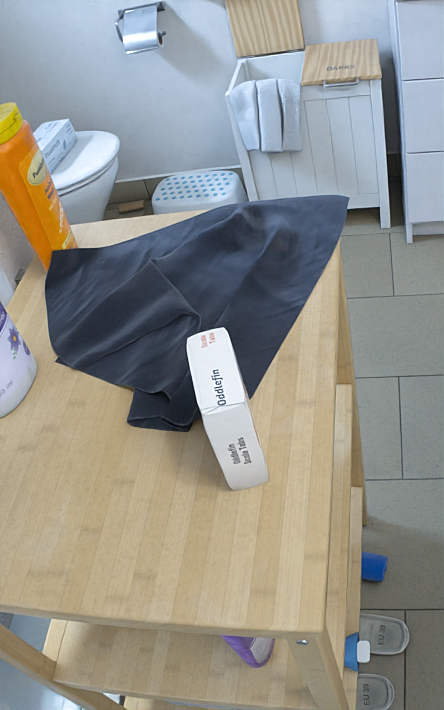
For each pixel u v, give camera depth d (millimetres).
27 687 1144
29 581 485
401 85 1546
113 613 454
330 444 524
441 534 1271
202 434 556
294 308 641
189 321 650
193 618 441
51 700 1119
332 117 1737
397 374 1584
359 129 1754
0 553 507
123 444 565
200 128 2157
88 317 664
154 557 481
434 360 1592
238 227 734
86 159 1786
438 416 1473
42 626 1233
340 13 1790
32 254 861
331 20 1811
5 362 593
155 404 585
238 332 628
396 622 1146
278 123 1714
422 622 1153
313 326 621
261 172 1905
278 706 672
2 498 547
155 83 2041
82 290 733
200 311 666
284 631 426
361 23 1805
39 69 2030
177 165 2283
